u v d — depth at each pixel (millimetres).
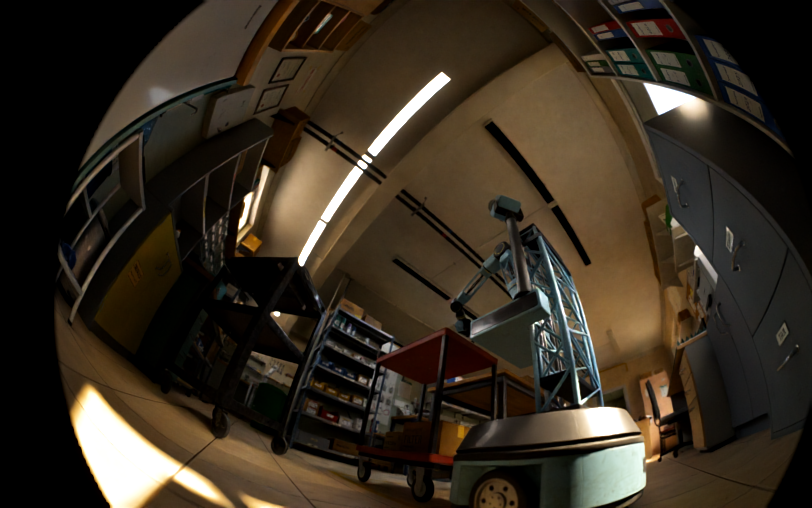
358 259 3645
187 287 1032
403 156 2322
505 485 423
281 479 493
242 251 2811
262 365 5040
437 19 1043
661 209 1551
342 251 3208
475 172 2399
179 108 336
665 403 3604
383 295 4285
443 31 1160
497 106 1769
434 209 2845
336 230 3219
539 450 412
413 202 2624
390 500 693
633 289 3355
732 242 279
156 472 85
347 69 1480
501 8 854
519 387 1597
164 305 855
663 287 2298
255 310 986
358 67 1475
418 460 854
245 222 2666
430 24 1095
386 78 1601
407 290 4107
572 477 346
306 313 1671
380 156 2331
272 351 1431
